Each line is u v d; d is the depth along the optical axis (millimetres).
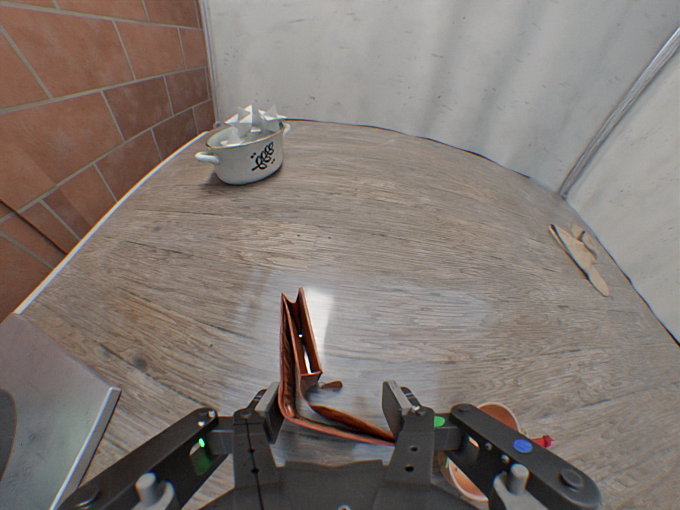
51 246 308
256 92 493
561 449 100
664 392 113
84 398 88
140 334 152
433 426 61
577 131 374
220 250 233
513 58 303
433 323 198
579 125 359
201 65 698
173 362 145
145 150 609
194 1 457
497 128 478
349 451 122
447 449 61
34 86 183
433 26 297
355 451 122
